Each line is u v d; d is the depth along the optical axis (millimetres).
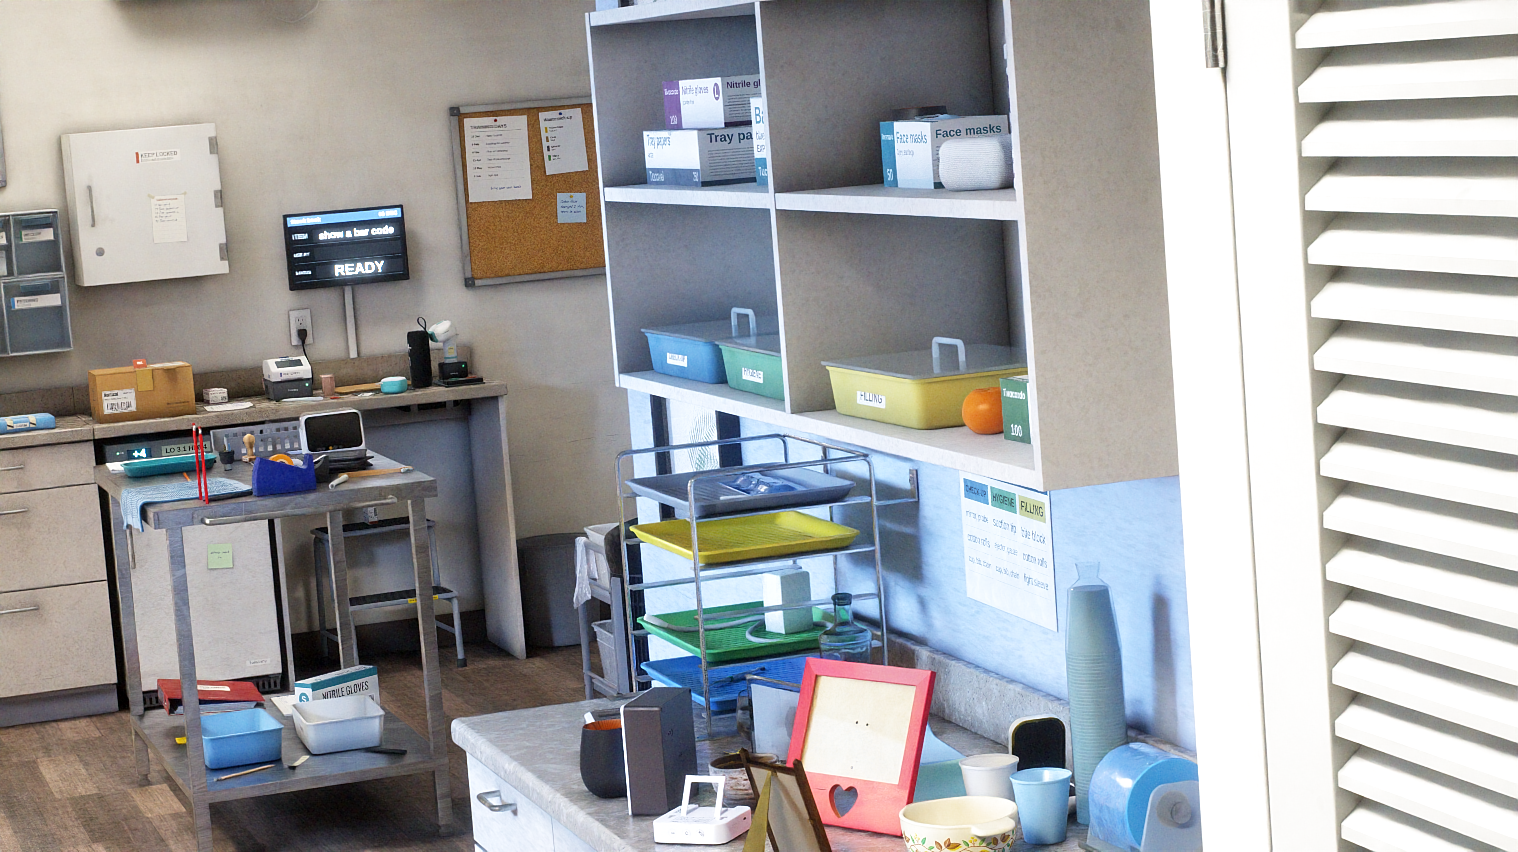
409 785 8545
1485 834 1438
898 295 4045
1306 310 1541
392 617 10635
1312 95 1517
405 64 10497
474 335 10646
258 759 8002
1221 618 1674
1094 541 3945
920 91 4032
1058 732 3899
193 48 10271
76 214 9970
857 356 4034
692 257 4780
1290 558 1583
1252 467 1612
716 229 4789
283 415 9958
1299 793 1602
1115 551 3888
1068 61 3236
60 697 9892
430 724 7887
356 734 8073
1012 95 3230
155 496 7880
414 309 10574
